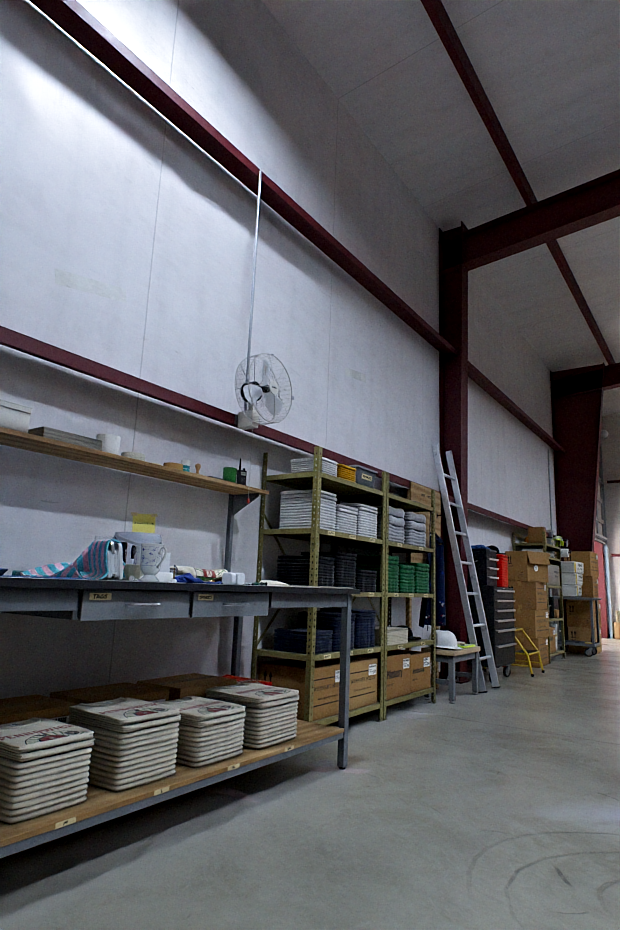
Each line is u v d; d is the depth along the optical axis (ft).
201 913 5.453
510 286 28.089
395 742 11.799
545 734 12.950
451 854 6.870
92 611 6.255
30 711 7.135
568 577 31.110
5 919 5.242
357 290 17.562
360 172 18.348
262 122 14.292
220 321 12.464
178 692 9.043
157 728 7.082
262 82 14.427
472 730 13.069
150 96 11.099
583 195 20.794
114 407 10.074
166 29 11.848
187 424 11.440
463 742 11.998
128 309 10.490
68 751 6.199
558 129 19.032
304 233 15.233
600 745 12.171
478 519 24.634
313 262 15.675
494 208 22.616
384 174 19.785
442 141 19.303
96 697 8.119
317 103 16.525
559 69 16.919
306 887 5.994
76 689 8.644
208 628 11.458
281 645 12.266
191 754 7.597
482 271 26.751
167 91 10.810
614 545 45.571
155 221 11.187
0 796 5.754
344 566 13.082
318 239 15.473
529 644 24.926
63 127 9.696
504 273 26.988
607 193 20.336
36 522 8.762
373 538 14.044
